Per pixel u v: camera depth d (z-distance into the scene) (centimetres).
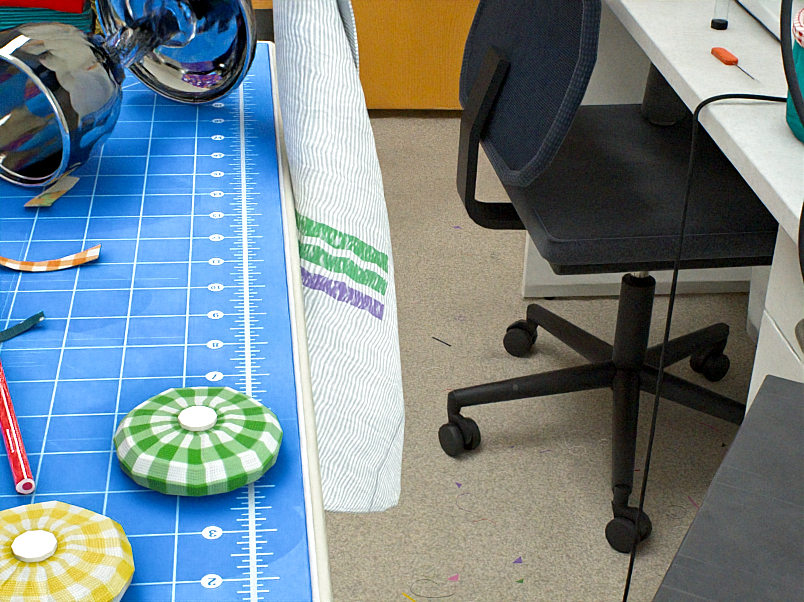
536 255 251.1
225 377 57.0
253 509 49.4
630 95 238.1
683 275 256.4
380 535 194.8
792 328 130.0
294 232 70.4
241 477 49.6
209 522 48.7
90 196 71.7
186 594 45.4
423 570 188.6
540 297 256.9
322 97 73.2
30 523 45.7
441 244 274.6
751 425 84.1
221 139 78.8
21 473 49.7
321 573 47.5
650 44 155.2
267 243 67.7
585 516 200.1
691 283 257.4
